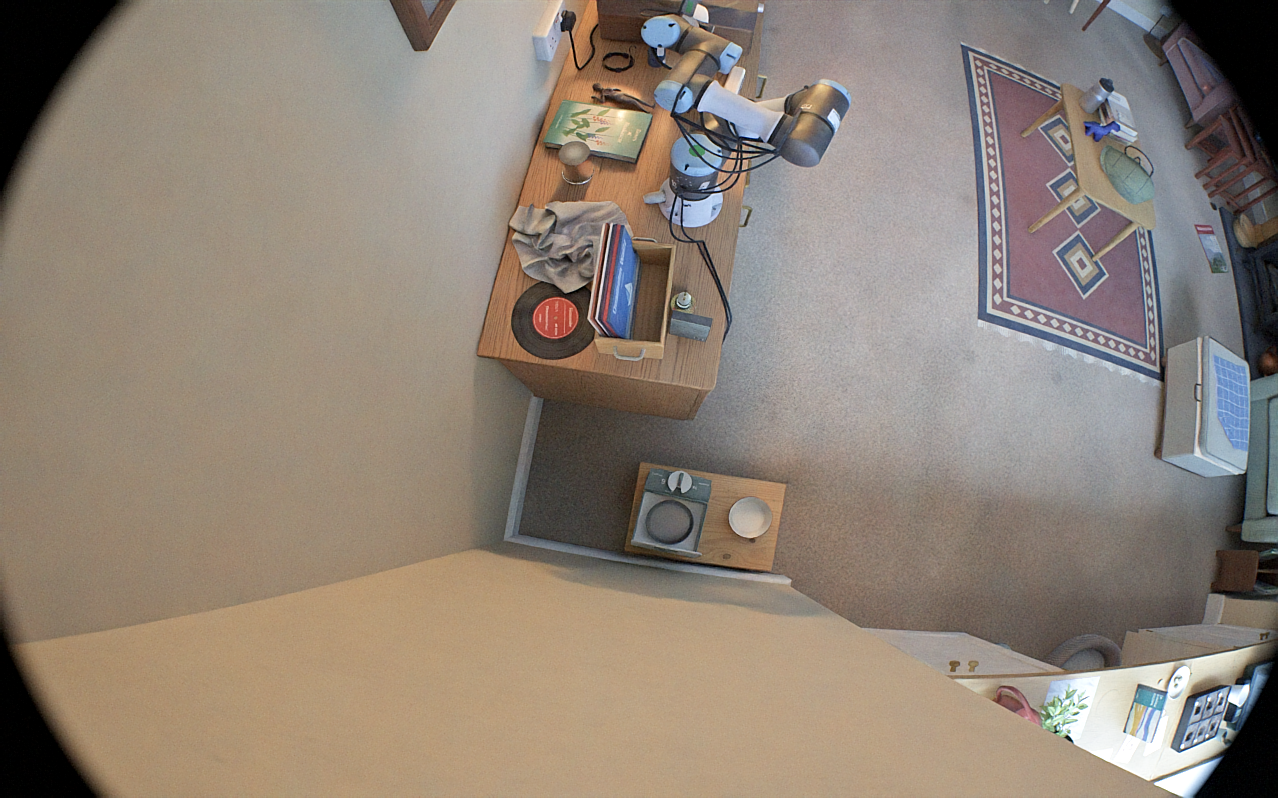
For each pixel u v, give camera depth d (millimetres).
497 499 1578
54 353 242
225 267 419
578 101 1274
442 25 664
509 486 1696
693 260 1211
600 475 1866
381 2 503
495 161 1046
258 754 242
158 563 370
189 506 414
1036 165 2039
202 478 432
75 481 273
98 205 252
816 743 437
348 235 619
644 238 1146
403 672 460
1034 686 1012
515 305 1196
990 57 2135
